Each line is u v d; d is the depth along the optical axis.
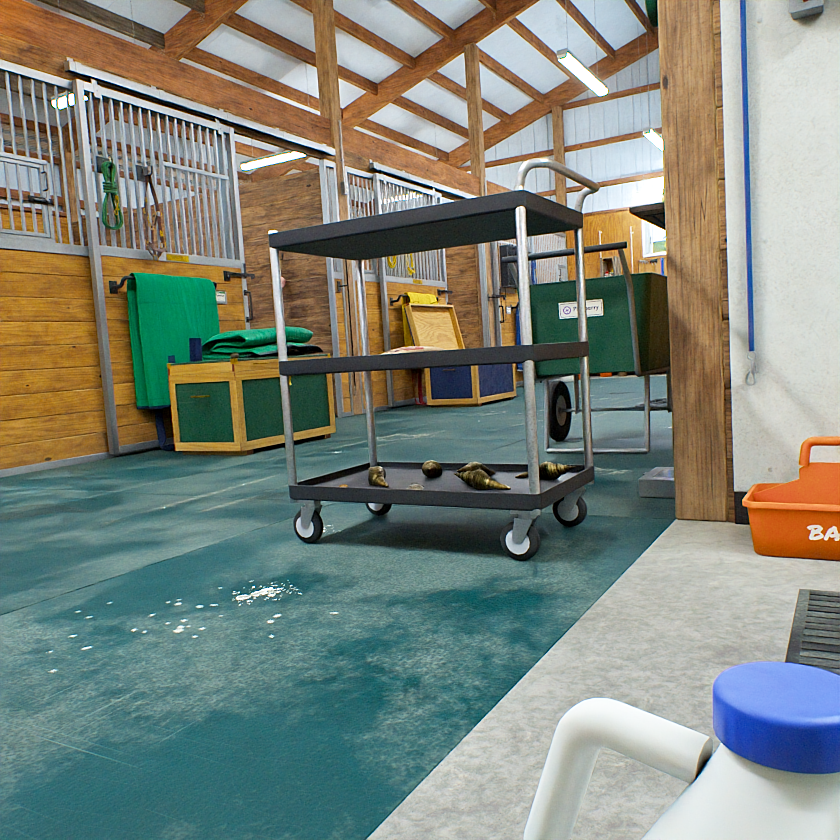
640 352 3.350
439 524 2.339
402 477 2.323
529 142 12.552
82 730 1.131
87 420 4.674
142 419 4.945
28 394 4.348
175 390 4.635
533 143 12.517
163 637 1.503
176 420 4.657
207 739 1.079
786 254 1.980
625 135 11.709
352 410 7.079
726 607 1.466
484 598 1.613
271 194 7.293
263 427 4.595
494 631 1.421
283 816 0.884
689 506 2.174
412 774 0.954
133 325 4.818
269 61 8.856
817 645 1.249
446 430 5.158
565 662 1.260
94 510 2.970
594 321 3.421
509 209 1.763
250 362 4.492
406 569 1.870
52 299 4.480
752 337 2.020
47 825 0.896
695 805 0.334
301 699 1.187
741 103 1.993
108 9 7.201
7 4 4.283
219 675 1.300
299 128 6.500
